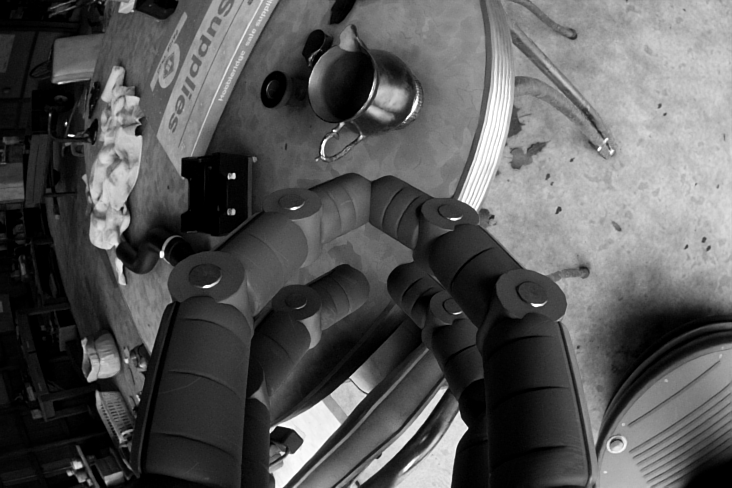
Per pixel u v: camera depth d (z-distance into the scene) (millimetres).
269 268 112
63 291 4708
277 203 130
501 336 97
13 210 5308
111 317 3143
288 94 425
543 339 91
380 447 309
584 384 982
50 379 3998
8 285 4433
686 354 611
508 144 1067
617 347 925
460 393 139
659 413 640
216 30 510
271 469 1018
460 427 1223
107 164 821
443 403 355
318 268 463
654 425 645
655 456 635
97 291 3367
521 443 73
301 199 132
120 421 3364
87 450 3707
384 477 309
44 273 5093
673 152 796
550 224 1021
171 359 79
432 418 334
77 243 3791
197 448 65
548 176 1011
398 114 334
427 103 366
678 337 689
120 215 781
